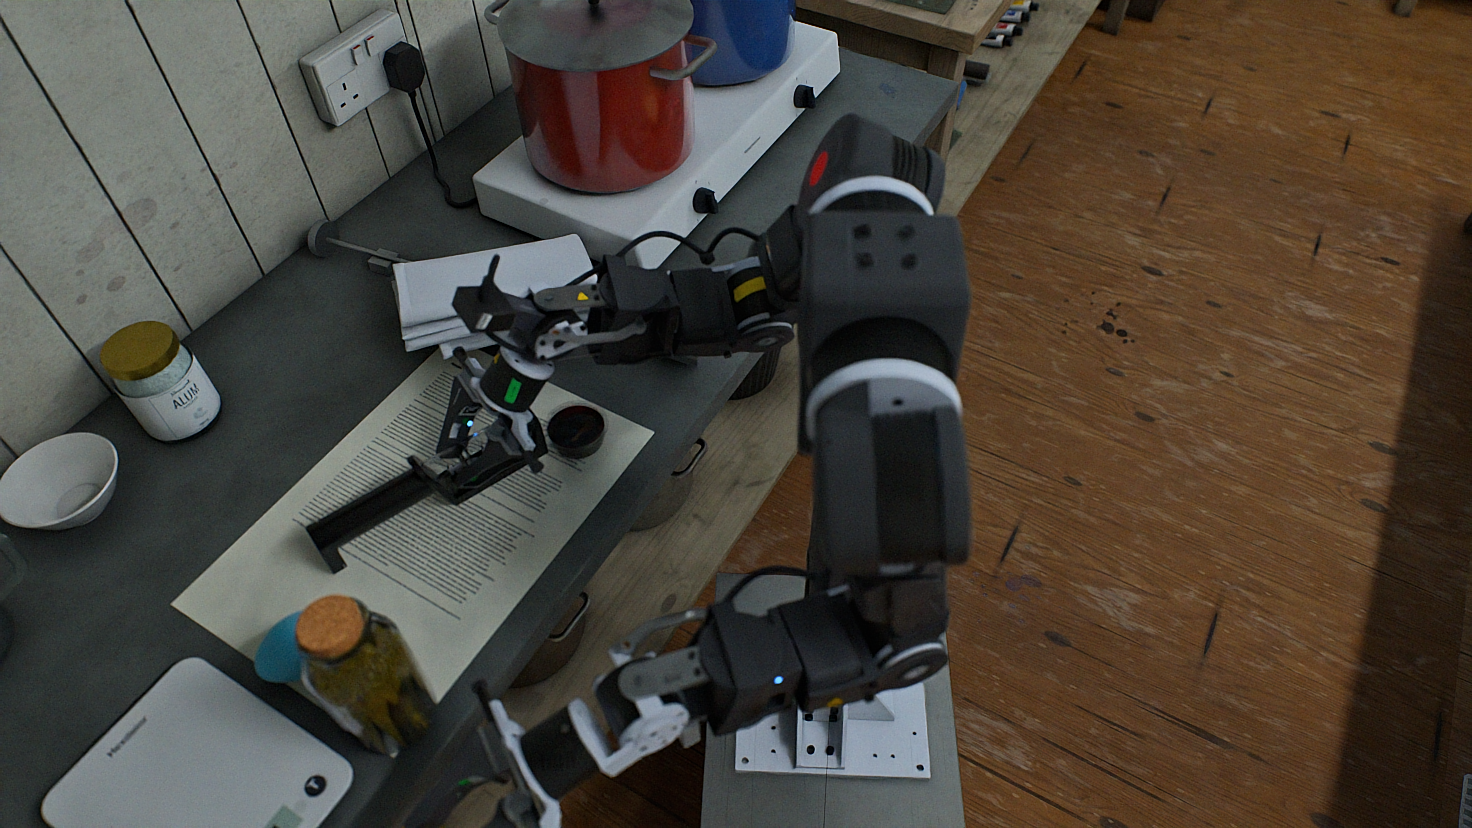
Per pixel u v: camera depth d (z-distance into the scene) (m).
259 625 0.927
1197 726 1.698
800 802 1.168
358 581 0.957
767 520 1.987
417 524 1.000
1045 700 1.733
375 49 1.219
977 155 2.417
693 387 1.116
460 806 1.418
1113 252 2.501
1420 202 2.621
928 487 0.566
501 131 1.447
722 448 1.837
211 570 0.967
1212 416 2.148
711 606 0.741
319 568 0.967
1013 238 2.540
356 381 1.129
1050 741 1.685
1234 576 1.889
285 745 0.834
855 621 0.778
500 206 1.268
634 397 1.108
